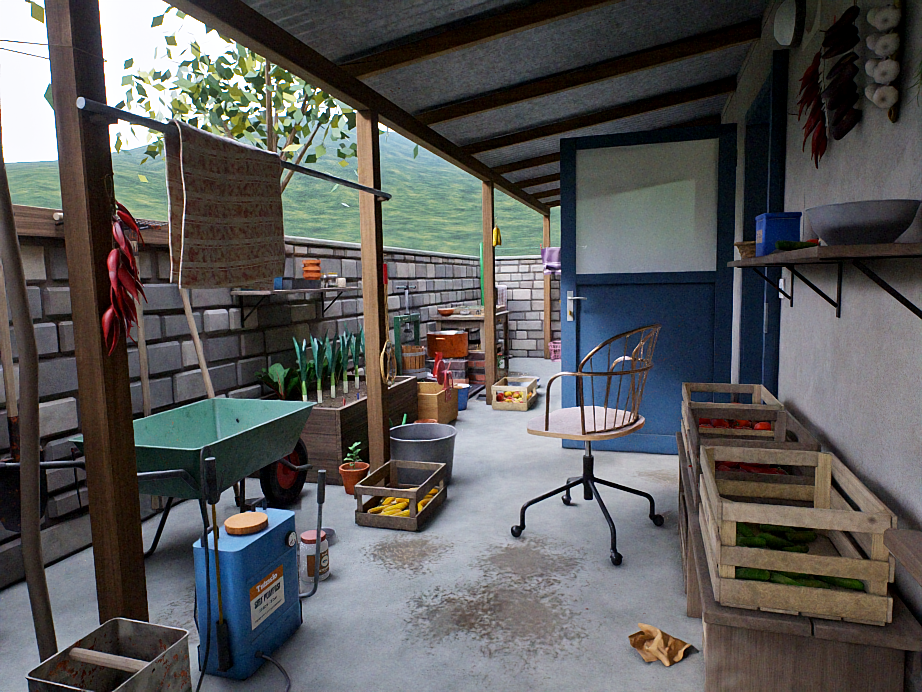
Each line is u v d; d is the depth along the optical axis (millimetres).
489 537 2754
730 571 1306
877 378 1543
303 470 3337
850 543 1459
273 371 3875
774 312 2707
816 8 2299
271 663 1874
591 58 3457
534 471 3680
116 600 1653
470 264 8482
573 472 3645
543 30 2957
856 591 1342
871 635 1207
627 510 3035
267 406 3021
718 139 3681
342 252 4934
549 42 3110
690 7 2964
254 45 2234
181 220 1832
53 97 1533
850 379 1750
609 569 2428
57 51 1514
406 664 1855
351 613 2147
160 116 7557
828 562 1239
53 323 2558
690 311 3841
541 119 4476
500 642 1956
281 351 4162
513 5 2674
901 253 1158
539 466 3776
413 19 2657
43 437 2525
